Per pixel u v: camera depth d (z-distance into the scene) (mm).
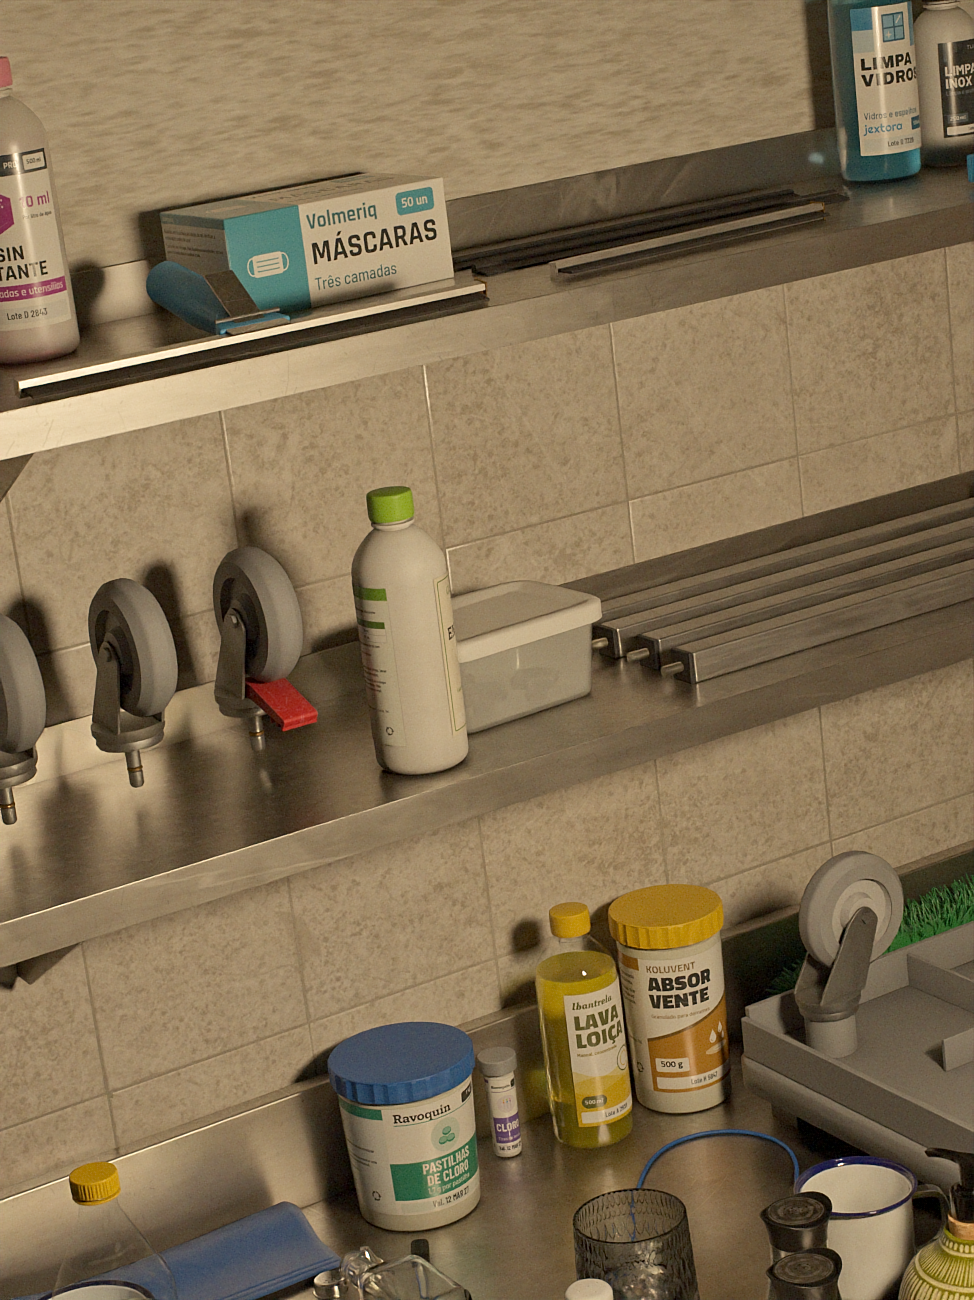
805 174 2377
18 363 1928
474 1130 2240
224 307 1881
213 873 1905
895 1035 2319
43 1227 2159
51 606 2091
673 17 2284
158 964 2196
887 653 2187
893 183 2297
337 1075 2201
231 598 2049
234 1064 2250
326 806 1977
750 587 2306
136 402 1810
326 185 2089
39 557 2078
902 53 2271
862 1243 2017
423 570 1975
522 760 2025
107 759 2132
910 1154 2137
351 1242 2217
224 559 2031
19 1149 2162
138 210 2068
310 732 2147
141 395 1811
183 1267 2169
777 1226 1937
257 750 2087
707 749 2445
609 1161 2300
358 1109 2198
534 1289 2114
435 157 2191
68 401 1785
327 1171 2289
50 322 1920
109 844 1952
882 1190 2084
